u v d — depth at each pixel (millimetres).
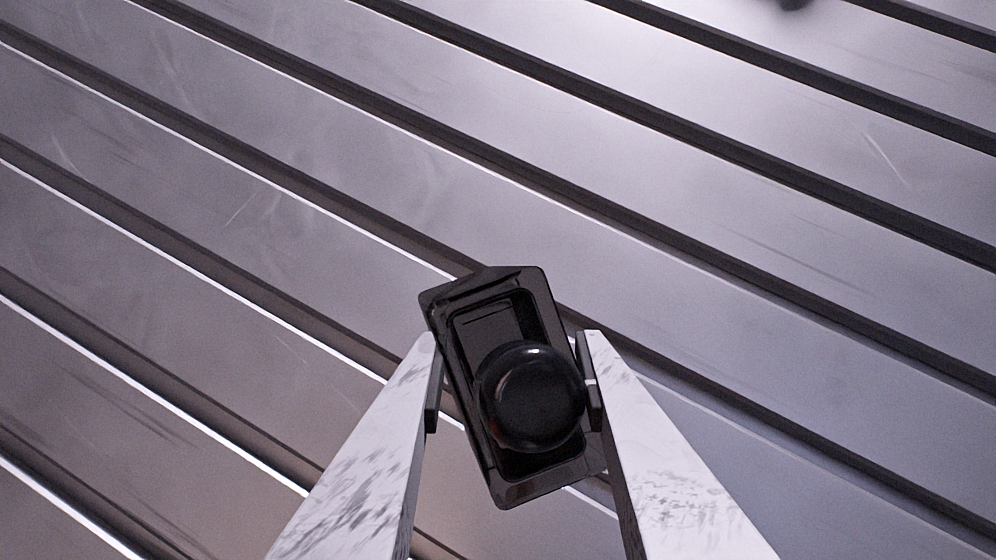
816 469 230
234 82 305
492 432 135
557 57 296
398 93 296
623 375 139
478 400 136
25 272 280
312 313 266
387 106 300
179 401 269
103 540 241
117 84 315
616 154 277
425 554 242
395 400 131
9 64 319
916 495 231
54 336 269
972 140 274
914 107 275
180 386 271
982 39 288
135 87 309
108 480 248
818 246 257
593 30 299
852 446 232
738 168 271
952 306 245
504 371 134
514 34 302
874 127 272
